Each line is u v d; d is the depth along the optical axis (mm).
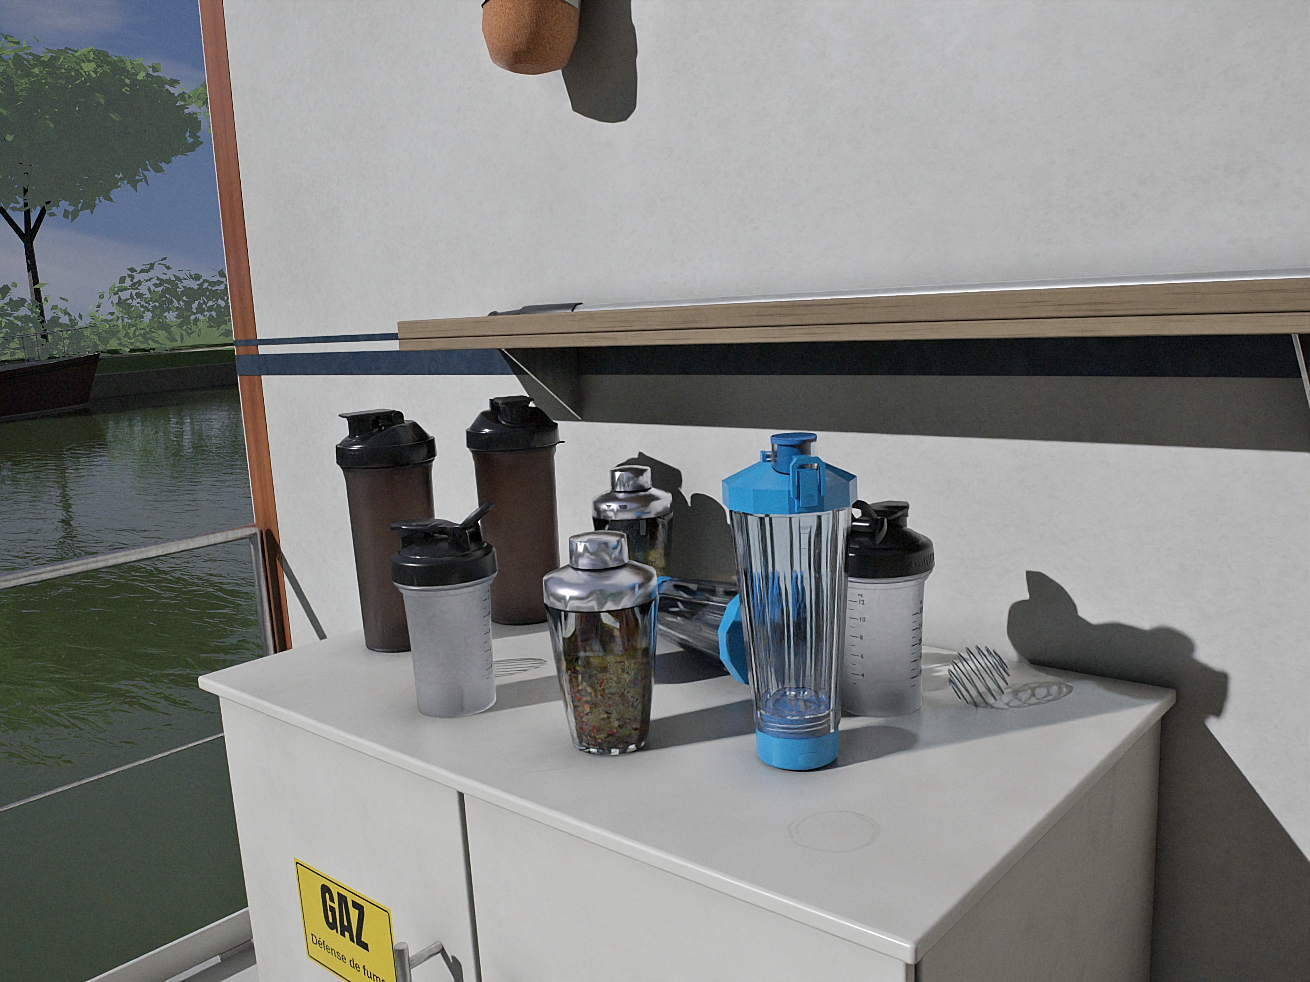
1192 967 965
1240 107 830
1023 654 1025
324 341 1699
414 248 1518
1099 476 951
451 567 930
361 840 978
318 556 1816
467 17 1374
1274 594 873
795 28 1073
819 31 1057
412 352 1557
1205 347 876
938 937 608
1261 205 833
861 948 628
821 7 1051
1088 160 913
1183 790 946
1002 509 1016
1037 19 920
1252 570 881
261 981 1171
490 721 949
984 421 1013
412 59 1456
